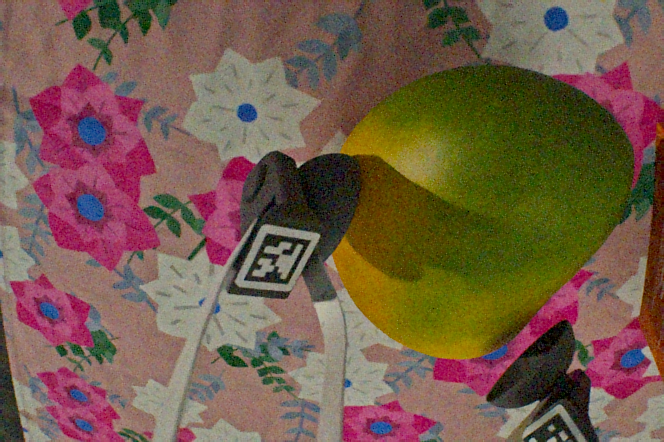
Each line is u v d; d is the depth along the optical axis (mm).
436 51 210
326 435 96
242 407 365
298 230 128
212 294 103
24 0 211
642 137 217
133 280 305
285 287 137
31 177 271
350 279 196
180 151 251
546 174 120
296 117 235
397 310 179
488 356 307
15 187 276
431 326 173
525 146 121
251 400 358
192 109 238
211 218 272
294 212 128
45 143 257
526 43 202
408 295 167
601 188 119
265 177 150
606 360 301
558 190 120
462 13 199
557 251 130
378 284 177
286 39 214
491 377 318
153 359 347
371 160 157
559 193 120
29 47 225
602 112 122
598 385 315
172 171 259
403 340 198
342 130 236
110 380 370
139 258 295
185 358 87
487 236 132
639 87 204
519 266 135
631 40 193
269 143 244
